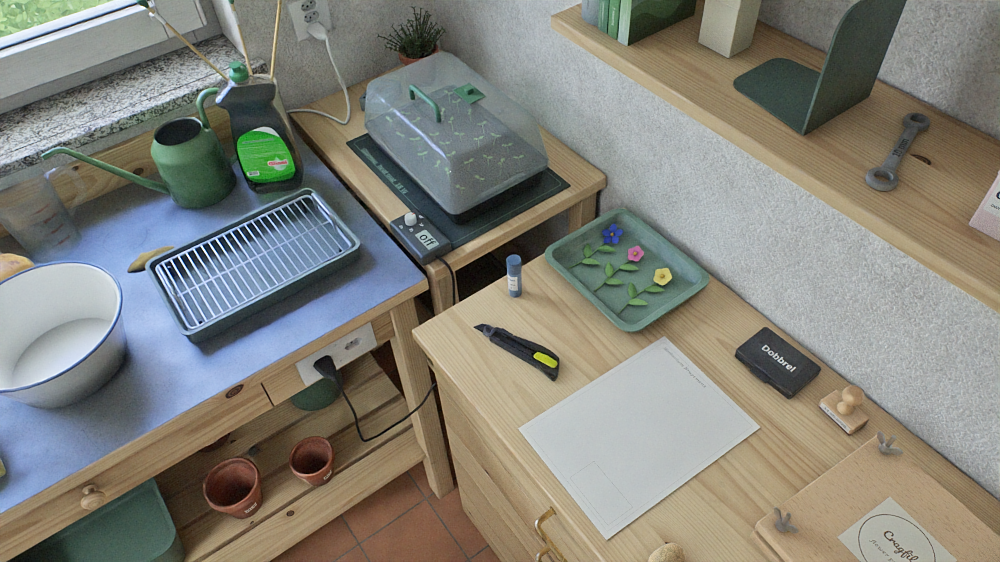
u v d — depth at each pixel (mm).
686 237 1317
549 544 1085
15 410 1126
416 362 1458
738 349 1164
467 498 1669
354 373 1891
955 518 939
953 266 660
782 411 1109
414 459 1722
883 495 964
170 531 1497
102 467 1075
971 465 1023
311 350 1199
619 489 1037
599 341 1211
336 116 1593
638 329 1186
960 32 759
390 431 1774
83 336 1212
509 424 1116
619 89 1272
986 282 645
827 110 786
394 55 1700
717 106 832
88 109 1400
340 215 1383
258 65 1479
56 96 1435
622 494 1032
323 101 1633
